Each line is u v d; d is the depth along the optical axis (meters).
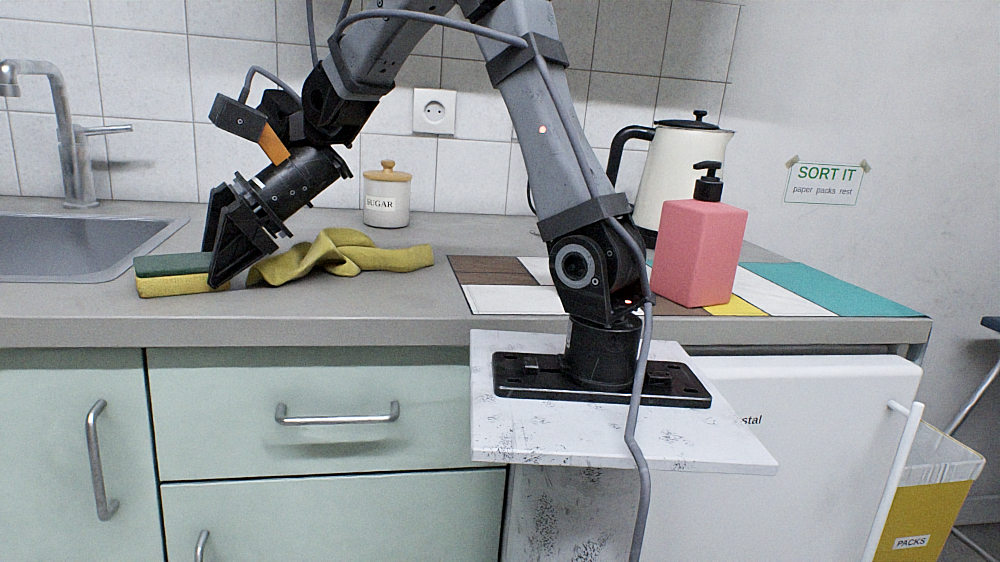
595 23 1.181
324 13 1.090
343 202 1.202
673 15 1.204
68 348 0.635
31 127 1.063
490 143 1.218
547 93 0.509
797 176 1.375
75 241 0.990
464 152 1.214
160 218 1.009
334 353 0.691
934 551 1.319
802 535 0.844
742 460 0.449
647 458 0.444
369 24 0.596
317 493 0.745
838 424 0.791
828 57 1.300
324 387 0.702
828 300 0.856
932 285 1.545
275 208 0.704
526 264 0.915
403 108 1.166
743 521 0.815
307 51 1.104
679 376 0.556
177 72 1.077
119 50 1.050
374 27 0.593
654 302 0.534
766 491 0.806
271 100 0.732
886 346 0.849
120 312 0.624
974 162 1.451
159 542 0.726
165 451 0.691
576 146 0.478
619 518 0.533
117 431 0.673
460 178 1.229
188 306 0.654
